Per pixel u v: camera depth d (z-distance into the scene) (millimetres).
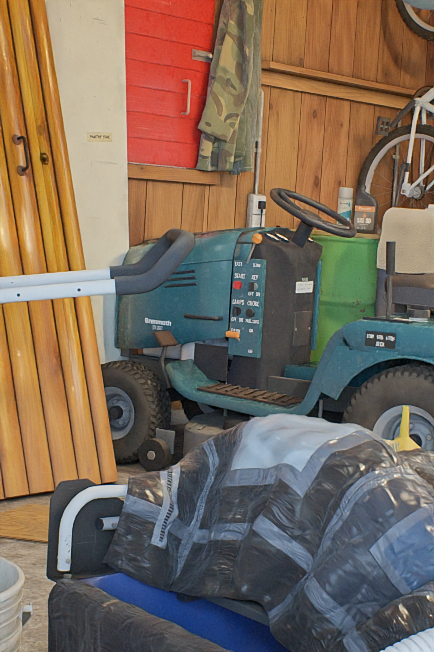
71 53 4836
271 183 5897
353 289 5503
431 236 5061
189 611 2343
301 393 4549
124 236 5038
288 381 4573
